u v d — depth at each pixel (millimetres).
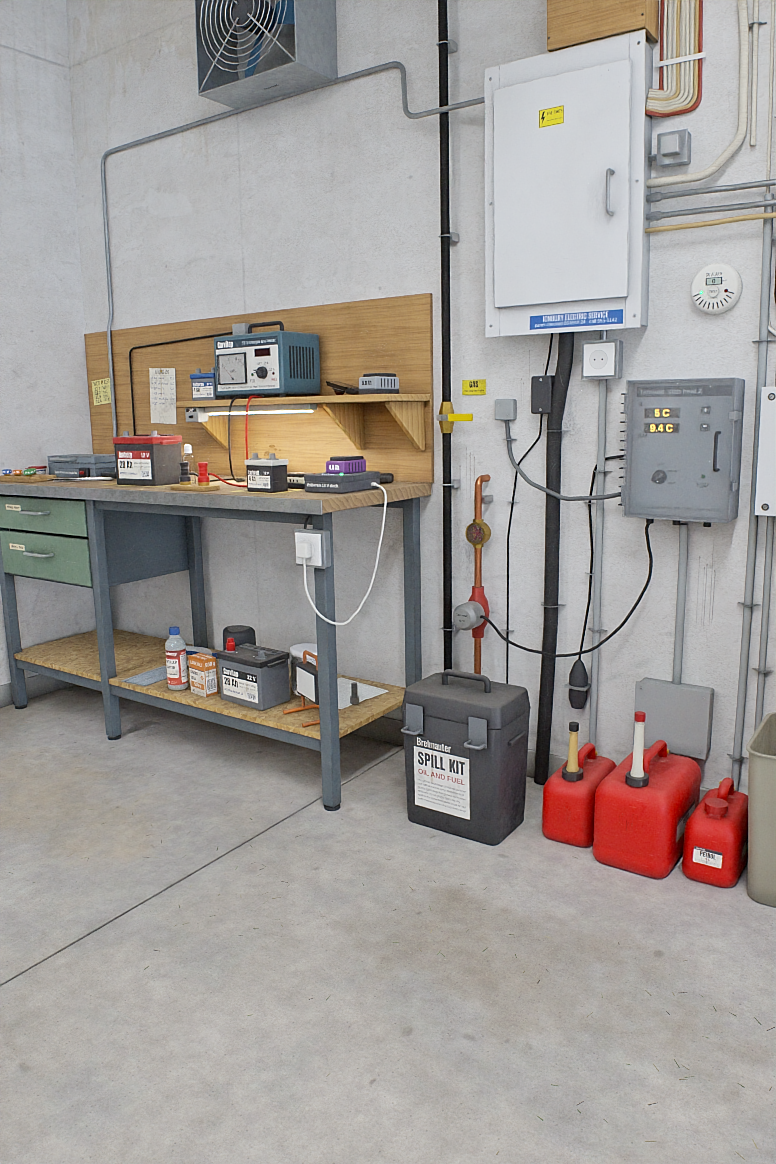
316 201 2707
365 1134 1300
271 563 3090
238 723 2587
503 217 2232
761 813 1846
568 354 2263
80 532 2858
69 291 3394
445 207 2392
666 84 2039
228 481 2840
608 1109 1336
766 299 1989
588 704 2466
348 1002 1612
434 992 1636
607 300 2132
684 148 2014
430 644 2750
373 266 2627
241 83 2572
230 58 2748
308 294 2789
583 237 2120
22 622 3369
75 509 2853
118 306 3331
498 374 2450
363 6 2486
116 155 3198
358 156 2589
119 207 3235
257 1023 1556
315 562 2232
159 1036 1522
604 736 2454
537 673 2544
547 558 2412
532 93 2126
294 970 1711
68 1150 1268
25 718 3194
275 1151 1270
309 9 2442
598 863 2098
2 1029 1536
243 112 2813
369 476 2410
